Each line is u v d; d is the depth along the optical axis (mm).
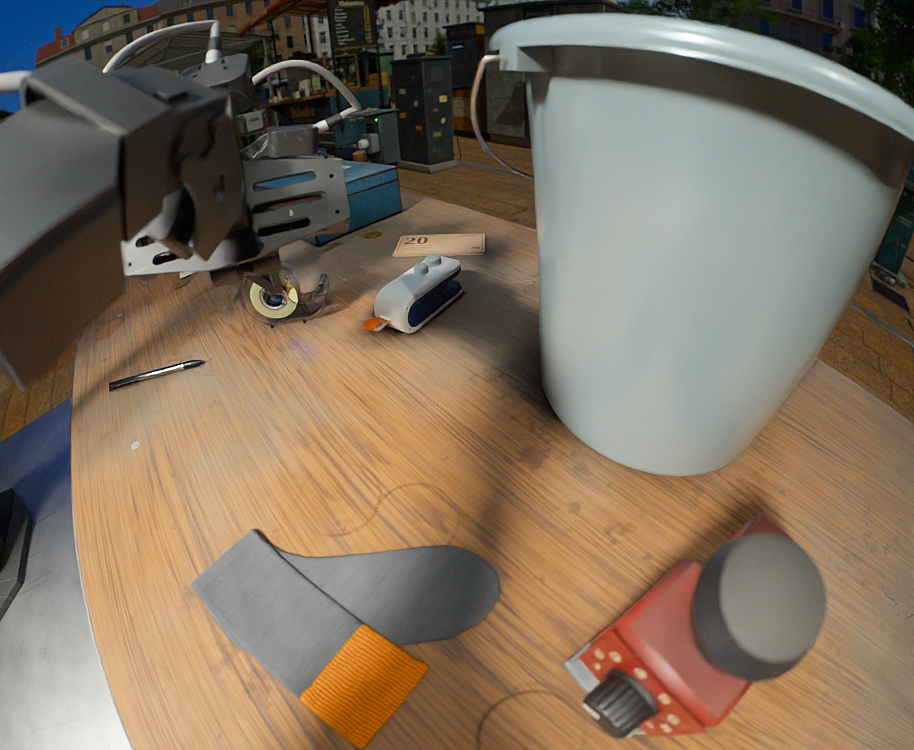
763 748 113
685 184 134
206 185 128
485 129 5171
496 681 178
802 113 88
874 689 105
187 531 250
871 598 155
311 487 282
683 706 92
